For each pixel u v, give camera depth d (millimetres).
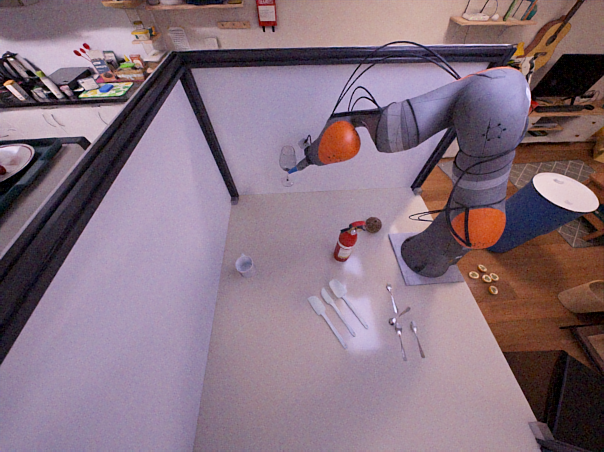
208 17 1808
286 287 973
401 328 867
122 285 437
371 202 1270
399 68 768
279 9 1800
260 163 1101
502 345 1504
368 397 746
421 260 951
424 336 857
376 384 767
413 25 1956
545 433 664
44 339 296
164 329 566
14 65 1828
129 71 1914
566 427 908
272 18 1823
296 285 979
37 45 1860
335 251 1008
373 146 1058
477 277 1750
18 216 541
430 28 1983
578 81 2329
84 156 368
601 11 1949
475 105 431
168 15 1774
